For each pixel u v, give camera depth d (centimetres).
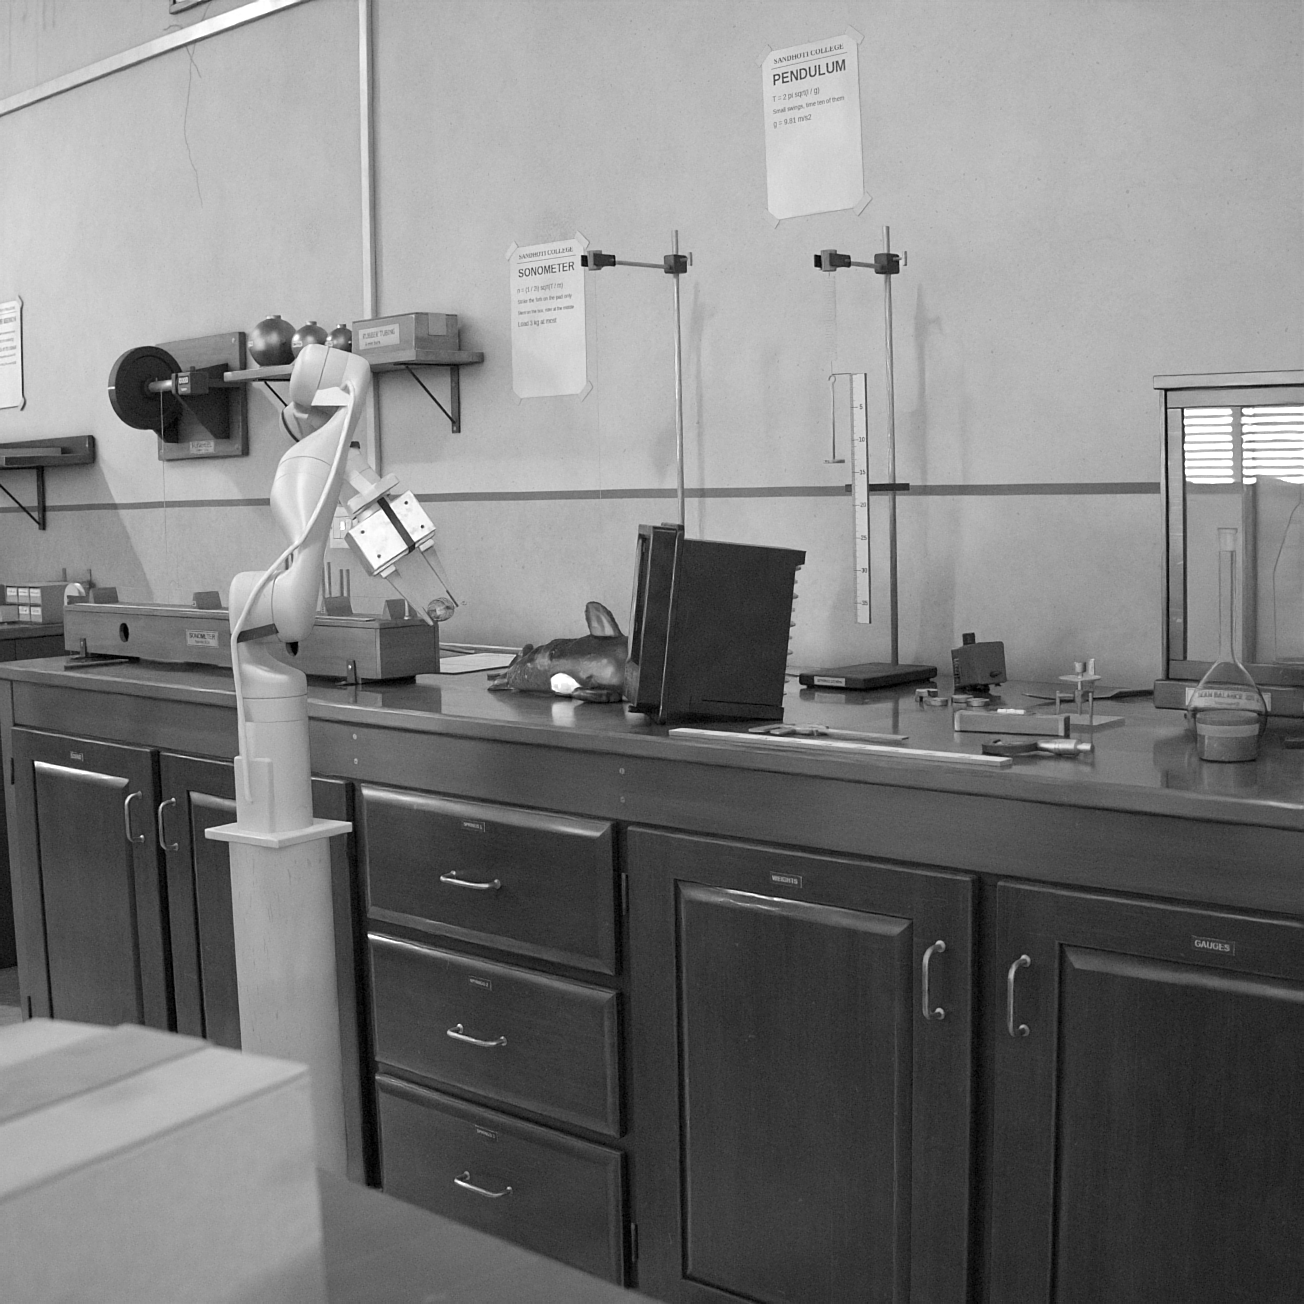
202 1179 63.1
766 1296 238.1
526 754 263.1
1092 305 282.5
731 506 337.1
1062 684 289.4
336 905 295.3
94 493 492.4
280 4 416.7
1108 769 206.3
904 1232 221.8
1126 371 279.5
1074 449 287.1
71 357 496.2
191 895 325.8
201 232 447.8
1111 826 199.2
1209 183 266.6
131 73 466.0
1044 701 268.8
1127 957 198.0
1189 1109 193.1
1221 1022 189.8
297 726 241.0
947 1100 215.5
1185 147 268.7
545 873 260.4
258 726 239.3
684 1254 248.7
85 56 481.8
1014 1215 209.9
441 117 383.0
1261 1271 188.0
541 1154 266.3
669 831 244.4
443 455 390.8
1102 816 199.9
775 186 323.5
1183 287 271.4
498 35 369.2
